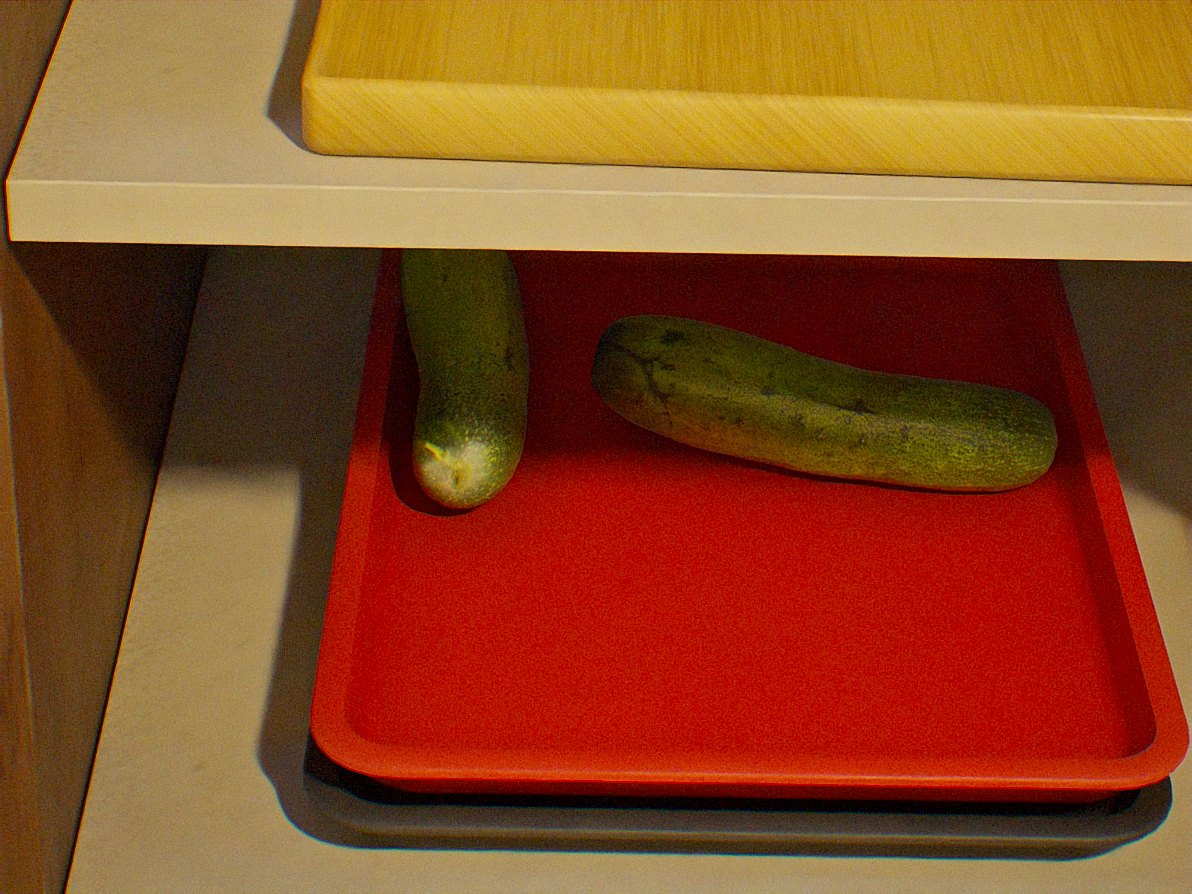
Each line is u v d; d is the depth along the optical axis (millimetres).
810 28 819
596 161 741
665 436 1011
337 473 1042
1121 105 784
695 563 959
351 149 737
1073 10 840
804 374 994
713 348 997
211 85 773
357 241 732
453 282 1033
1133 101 786
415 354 1039
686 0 832
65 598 834
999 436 986
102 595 908
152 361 1020
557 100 732
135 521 983
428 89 730
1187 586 1007
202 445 1054
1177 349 1156
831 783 837
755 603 941
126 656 939
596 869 859
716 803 883
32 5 758
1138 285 1202
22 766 788
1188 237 747
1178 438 1095
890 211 738
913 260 1152
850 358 1085
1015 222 742
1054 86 792
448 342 1004
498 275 1045
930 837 848
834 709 893
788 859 867
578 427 1031
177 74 778
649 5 827
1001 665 918
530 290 1118
